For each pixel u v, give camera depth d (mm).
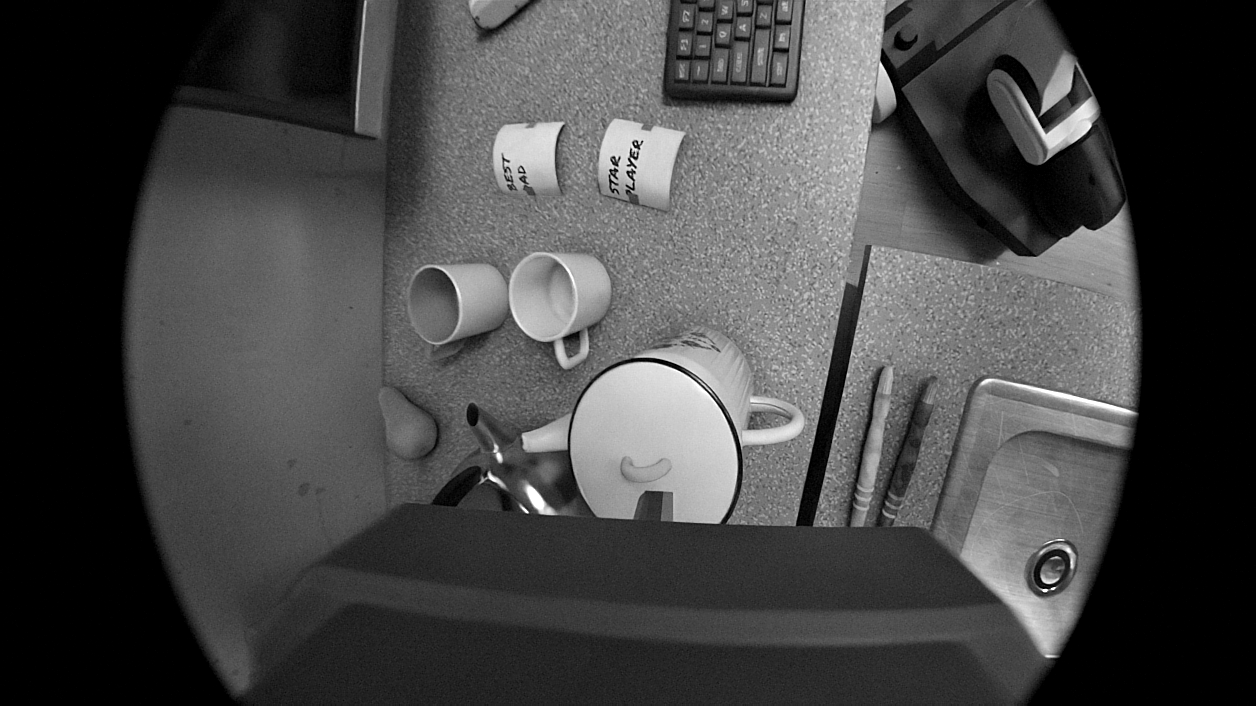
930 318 417
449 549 61
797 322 461
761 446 492
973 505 423
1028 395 391
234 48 276
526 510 477
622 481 335
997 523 564
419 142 587
